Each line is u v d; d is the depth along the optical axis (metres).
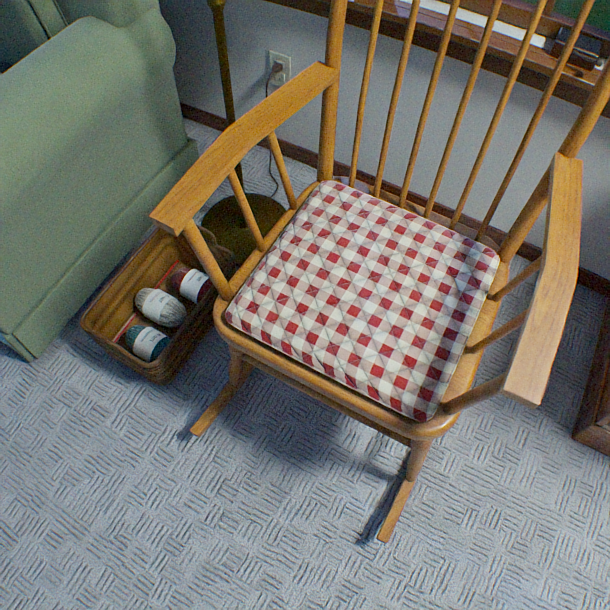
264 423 1.242
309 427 1.239
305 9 1.225
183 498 1.144
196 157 1.595
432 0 1.136
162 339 1.275
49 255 1.209
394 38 1.171
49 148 1.025
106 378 1.295
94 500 1.133
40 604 1.007
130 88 1.167
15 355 1.322
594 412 1.145
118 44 1.100
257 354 0.882
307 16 1.255
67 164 1.135
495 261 0.951
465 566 1.069
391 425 0.820
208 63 1.563
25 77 0.984
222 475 1.174
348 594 1.041
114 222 1.373
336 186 1.034
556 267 0.681
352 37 1.241
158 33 1.173
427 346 0.843
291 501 1.146
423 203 1.558
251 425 1.239
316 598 1.036
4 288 1.113
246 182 1.653
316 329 0.858
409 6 1.113
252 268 0.964
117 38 1.098
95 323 1.259
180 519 1.118
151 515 1.121
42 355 1.324
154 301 1.319
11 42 1.156
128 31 1.115
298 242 0.948
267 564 1.072
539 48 1.040
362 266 0.923
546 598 1.028
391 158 1.500
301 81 0.877
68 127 1.048
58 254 1.238
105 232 1.355
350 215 0.985
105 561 1.063
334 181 1.049
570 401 1.273
